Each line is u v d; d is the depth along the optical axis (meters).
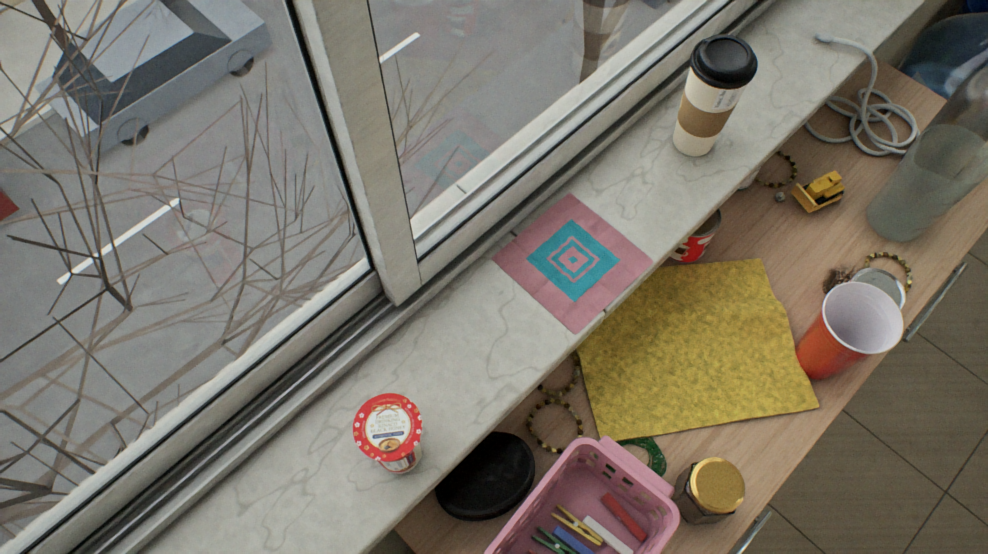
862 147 1.194
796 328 1.053
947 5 2.304
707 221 1.043
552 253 0.931
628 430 0.972
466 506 0.897
